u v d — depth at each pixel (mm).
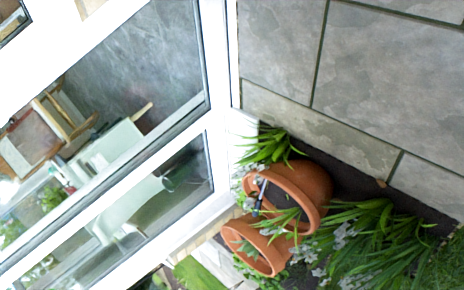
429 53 955
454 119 1013
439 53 937
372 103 1181
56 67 1252
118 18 1240
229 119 1884
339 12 1073
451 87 966
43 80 1261
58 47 1193
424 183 1223
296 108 1466
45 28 1169
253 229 1943
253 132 1779
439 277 1443
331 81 1251
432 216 1278
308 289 2470
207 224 2452
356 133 1311
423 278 1519
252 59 1481
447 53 923
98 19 1210
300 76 1343
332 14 1094
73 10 1069
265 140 1758
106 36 1271
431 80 994
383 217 1351
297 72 1342
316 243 1706
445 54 928
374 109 1190
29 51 1193
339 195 1595
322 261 2084
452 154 1082
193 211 2429
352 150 1377
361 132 1295
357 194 1501
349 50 1126
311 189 1508
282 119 1575
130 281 2474
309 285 2416
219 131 2004
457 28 877
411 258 1312
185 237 2431
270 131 1686
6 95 1218
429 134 1098
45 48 1176
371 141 1282
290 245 1925
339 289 2125
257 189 1806
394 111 1139
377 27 1016
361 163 1384
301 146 1584
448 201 1195
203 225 2436
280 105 1528
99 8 1172
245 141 1880
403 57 1013
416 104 1070
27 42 1172
